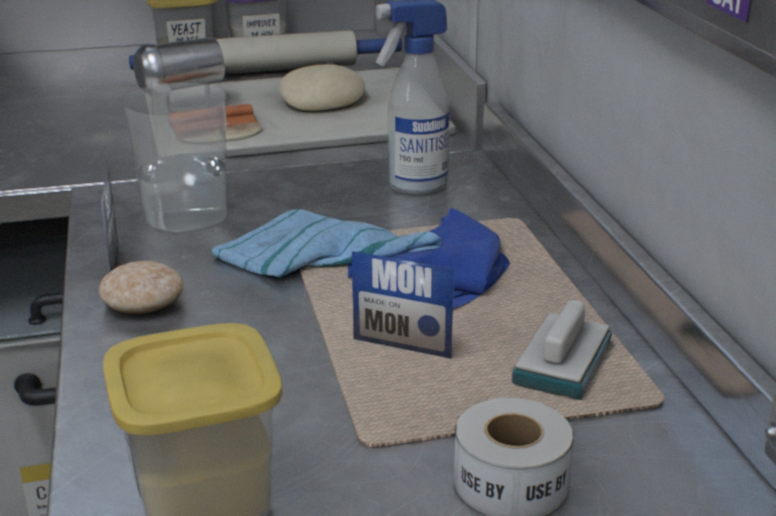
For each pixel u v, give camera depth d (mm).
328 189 1397
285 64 1857
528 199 1349
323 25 2142
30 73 1918
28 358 1562
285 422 940
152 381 797
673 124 1000
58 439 920
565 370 965
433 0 1313
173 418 743
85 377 1005
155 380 796
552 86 1289
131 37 2069
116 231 1241
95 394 980
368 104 1710
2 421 1602
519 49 1389
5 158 1553
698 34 930
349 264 1195
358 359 1023
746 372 880
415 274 997
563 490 835
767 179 856
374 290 1021
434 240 1217
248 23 1949
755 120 864
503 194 1380
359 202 1360
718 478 869
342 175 1439
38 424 1619
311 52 1855
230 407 755
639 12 1044
